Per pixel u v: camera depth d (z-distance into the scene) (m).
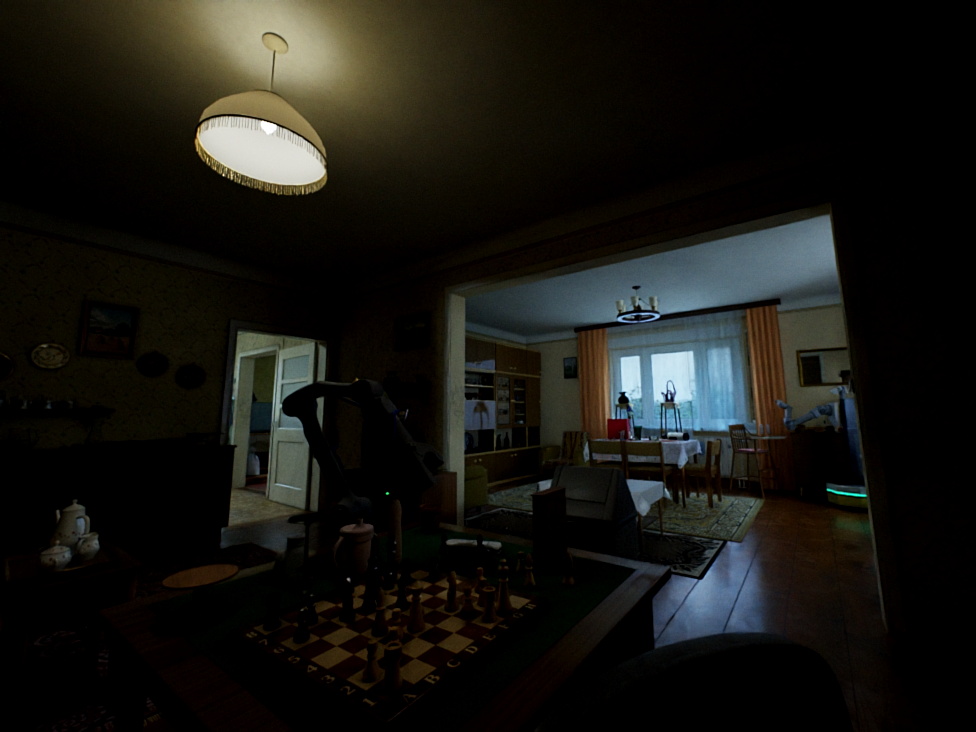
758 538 3.648
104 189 2.952
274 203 3.171
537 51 1.867
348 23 1.725
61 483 2.922
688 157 2.655
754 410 6.186
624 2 1.649
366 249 4.066
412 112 2.235
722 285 5.345
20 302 3.142
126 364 3.597
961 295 2.038
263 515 4.702
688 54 1.892
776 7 1.676
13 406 3.067
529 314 6.785
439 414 4.035
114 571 1.602
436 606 0.766
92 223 3.461
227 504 3.721
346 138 2.438
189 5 1.642
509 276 3.700
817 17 1.721
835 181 2.395
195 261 4.082
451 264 4.174
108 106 2.168
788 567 2.962
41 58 1.876
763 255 4.334
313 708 0.521
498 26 1.745
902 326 2.158
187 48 1.833
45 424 3.186
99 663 1.880
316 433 1.174
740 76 2.019
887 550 2.084
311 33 1.768
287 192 3.018
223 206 3.208
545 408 8.282
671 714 0.461
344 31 1.760
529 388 7.605
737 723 0.492
